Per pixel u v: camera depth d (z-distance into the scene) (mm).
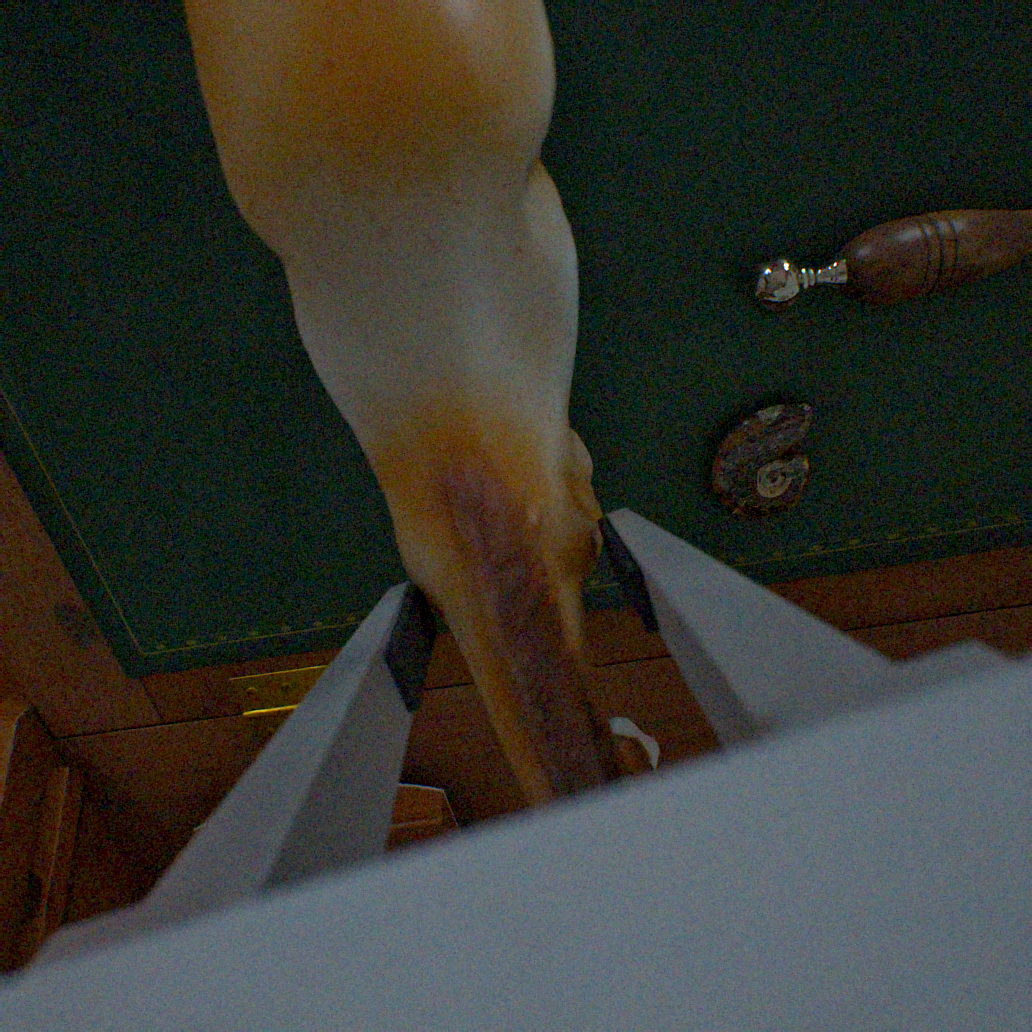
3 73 187
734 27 178
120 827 323
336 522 246
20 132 193
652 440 230
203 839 60
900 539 245
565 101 186
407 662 101
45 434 233
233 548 252
